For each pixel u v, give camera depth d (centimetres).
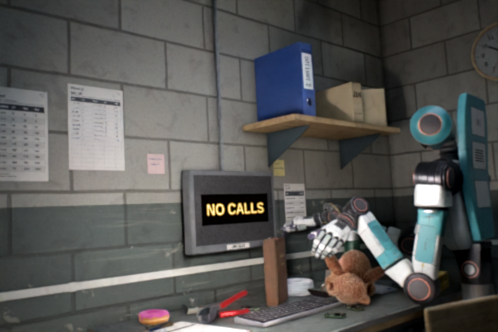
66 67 176.6
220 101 218.1
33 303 160.7
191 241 192.3
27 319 158.9
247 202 212.9
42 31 172.2
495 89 266.3
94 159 179.8
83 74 180.6
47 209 166.8
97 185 179.6
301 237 248.3
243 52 235.4
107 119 184.9
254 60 237.9
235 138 226.2
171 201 199.8
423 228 158.2
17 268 158.6
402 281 161.0
